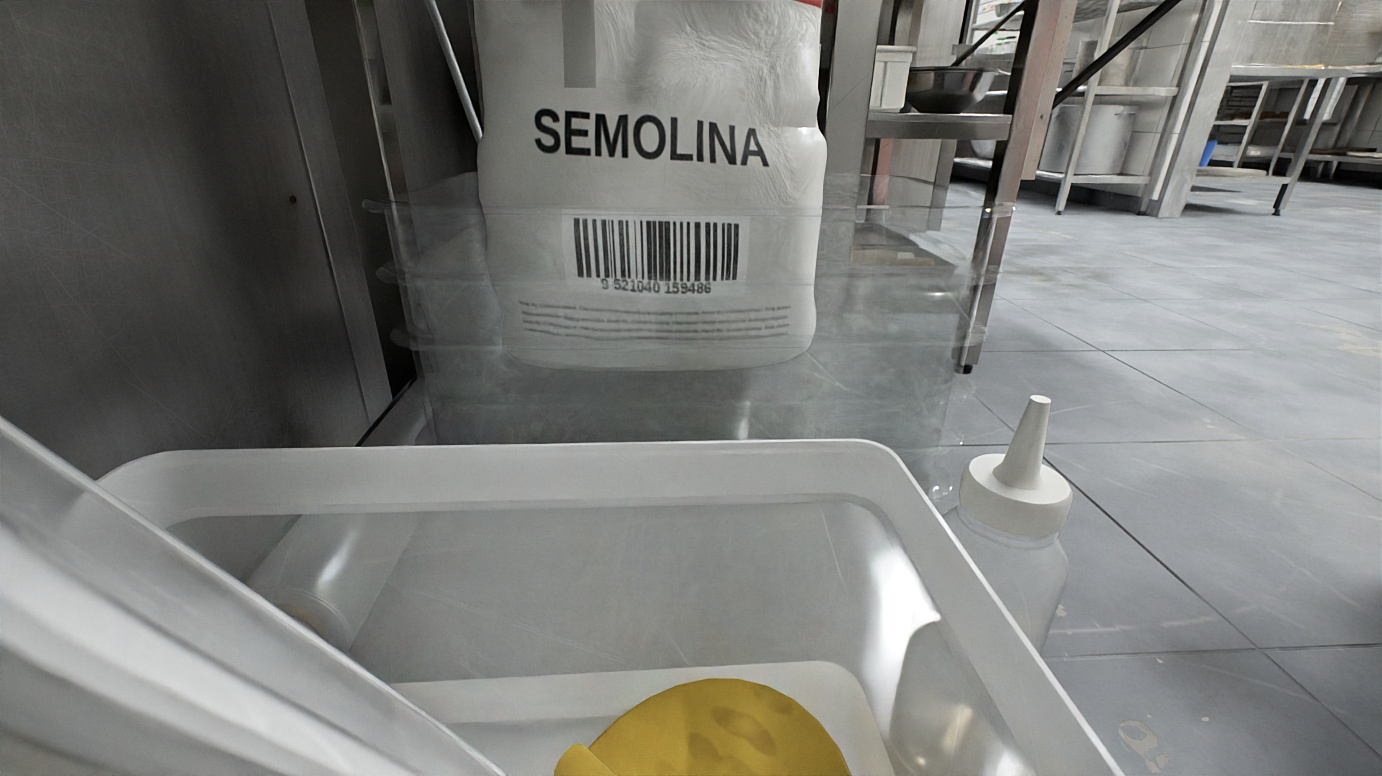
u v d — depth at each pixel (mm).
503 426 637
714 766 270
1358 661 588
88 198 351
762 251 316
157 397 397
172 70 413
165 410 404
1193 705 541
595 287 322
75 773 56
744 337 337
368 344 691
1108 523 782
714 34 290
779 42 294
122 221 373
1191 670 575
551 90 286
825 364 632
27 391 315
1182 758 496
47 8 328
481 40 290
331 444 608
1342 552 736
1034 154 1049
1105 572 697
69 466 158
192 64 431
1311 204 3818
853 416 1049
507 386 521
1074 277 1983
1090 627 622
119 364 369
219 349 454
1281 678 569
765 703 291
